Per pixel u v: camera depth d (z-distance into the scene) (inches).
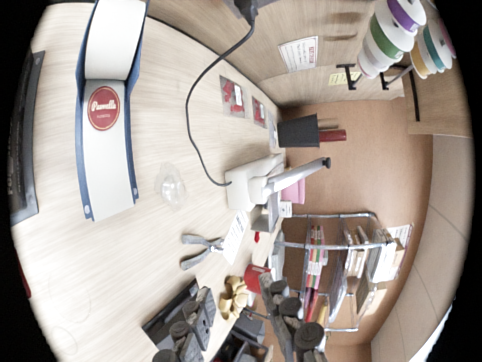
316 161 17.97
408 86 7.83
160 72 7.25
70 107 2.28
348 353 30.75
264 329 61.97
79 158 3.01
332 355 35.97
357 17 5.49
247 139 19.08
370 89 19.84
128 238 5.42
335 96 29.08
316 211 43.30
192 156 10.26
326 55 13.07
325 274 43.45
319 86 23.82
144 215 6.53
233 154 15.68
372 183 30.72
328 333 42.90
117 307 3.73
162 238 7.50
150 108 6.90
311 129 30.07
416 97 6.34
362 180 32.83
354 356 26.40
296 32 10.08
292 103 36.93
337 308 27.89
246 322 61.26
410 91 7.63
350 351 31.00
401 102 19.31
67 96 1.97
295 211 47.61
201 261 9.82
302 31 9.79
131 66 3.99
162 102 7.68
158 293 6.48
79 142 2.97
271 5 7.17
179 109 9.02
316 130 29.38
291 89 26.20
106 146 3.81
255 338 52.83
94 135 3.22
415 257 16.75
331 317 28.85
